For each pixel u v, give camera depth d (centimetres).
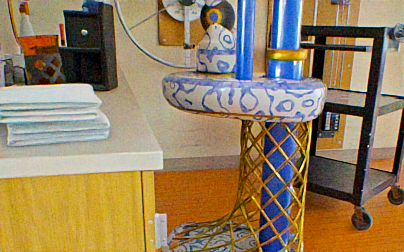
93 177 67.6
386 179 268.9
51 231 68.9
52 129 70.0
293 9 128.4
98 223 70.5
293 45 132.3
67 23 121.3
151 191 71.1
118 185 69.1
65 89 79.3
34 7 274.2
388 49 227.3
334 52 334.9
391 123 373.5
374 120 223.8
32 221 67.5
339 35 221.7
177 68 310.5
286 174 145.7
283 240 155.2
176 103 136.0
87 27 121.7
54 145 70.0
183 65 300.0
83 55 130.1
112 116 92.9
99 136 73.8
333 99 250.6
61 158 64.7
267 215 151.9
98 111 71.4
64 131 72.9
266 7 311.5
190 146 333.8
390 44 227.6
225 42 137.0
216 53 137.5
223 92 126.5
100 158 66.2
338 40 332.3
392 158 384.9
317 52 291.9
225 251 164.1
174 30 298.9
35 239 68.7
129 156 67.3
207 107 130.2
